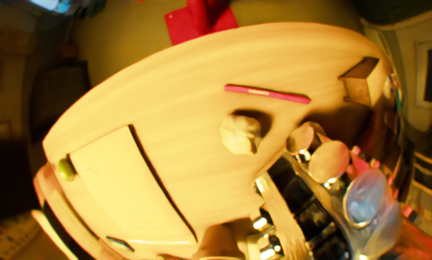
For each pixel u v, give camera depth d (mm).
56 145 230
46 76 385
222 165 235
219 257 183
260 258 323
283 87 196
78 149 230
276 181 221
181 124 214
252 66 188
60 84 616
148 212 250
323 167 104
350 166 83
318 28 160
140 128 216
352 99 171
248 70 189
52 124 646
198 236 302
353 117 208
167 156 230
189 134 218
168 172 240
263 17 871
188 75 192
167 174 242
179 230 270
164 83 195
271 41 175
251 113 208
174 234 276
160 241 300
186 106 205
